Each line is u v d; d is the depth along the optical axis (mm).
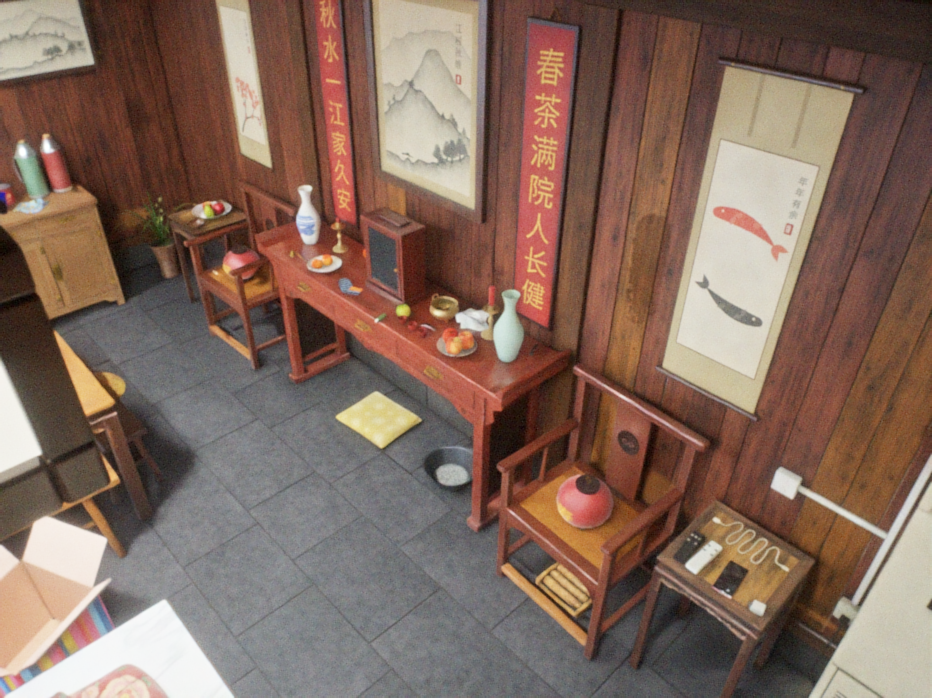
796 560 2571
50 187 5019
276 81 4167
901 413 2214
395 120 3472
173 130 5523
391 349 3511
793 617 2861
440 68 3098
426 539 3538
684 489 2805
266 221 4656
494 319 3470
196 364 4726
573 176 2782
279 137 4403
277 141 4442
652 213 2607
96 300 5190
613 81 2506
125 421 3546
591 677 2945
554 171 2848
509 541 3535
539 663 2996
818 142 2067
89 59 4855
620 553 2862
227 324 5136
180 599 3225
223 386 4541
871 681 2240
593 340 3096
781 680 2937
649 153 2514
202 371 4663
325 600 3238
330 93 3776
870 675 2233
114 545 3350
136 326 5095
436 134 3292
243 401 4413
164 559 3409
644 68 2396
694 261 2546
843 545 2565
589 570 2792
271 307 5333
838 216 2118
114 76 5051
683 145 2404
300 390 4512
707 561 2538
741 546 2623
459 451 3956
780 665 2994
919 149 1889
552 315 3207
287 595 3255
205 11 4459
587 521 2840
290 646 3043
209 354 4822
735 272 2442
